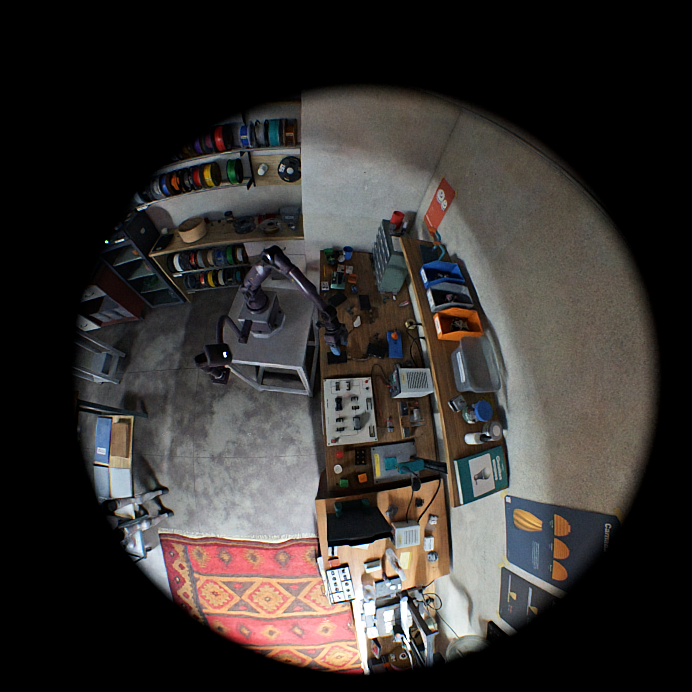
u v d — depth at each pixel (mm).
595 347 339
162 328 1798
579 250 330
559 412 446
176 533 1268
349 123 598
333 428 1024
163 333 1787
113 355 1438
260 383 1766
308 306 1221
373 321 1196
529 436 546
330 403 1059
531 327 528
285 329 1148
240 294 1157
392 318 1310
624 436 265
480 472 586
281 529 1531
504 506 617
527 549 472
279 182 1226
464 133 560
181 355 1776
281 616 1220
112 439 1146
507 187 482
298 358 1113
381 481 994
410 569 838
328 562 776
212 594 1145
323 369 1121
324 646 1163
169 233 1261
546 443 482
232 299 2074
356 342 1208
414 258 834
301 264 1775
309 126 588
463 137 576
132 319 1632
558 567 344
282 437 1783
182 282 1729
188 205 1160
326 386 1081
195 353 1818
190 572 1166
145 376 1615
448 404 653
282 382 1930
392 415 1121
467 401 671
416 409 1074
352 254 1424
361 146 721
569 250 357
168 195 912
